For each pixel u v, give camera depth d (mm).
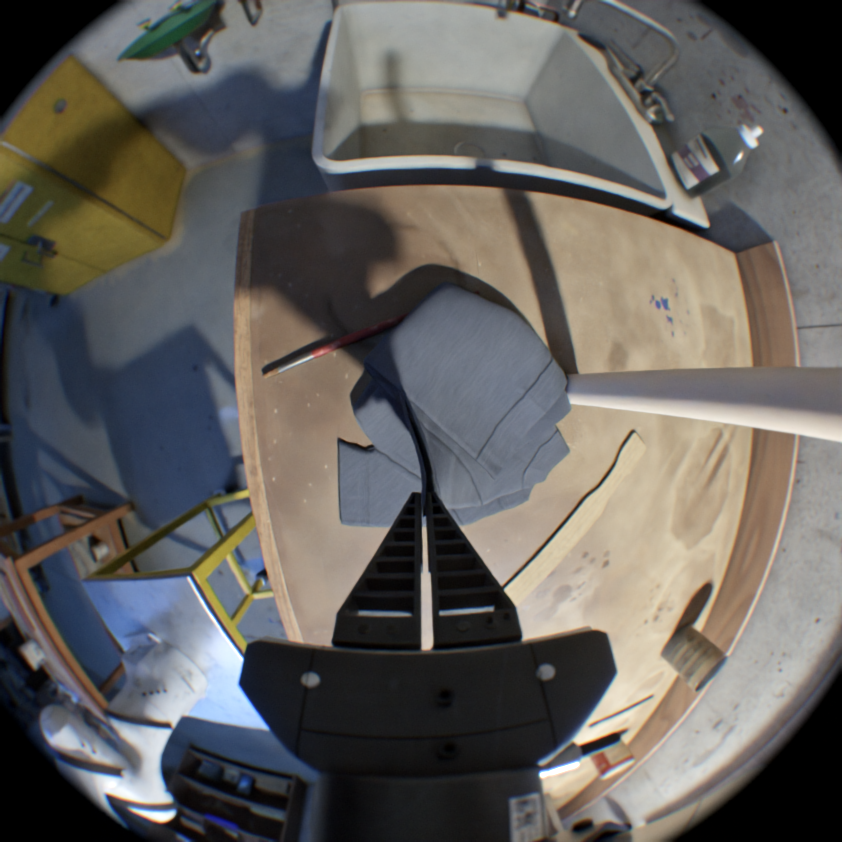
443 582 122
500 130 565
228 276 1093
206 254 1079
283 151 1052
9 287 842
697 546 285
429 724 59
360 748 51
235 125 844
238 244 240
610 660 68
